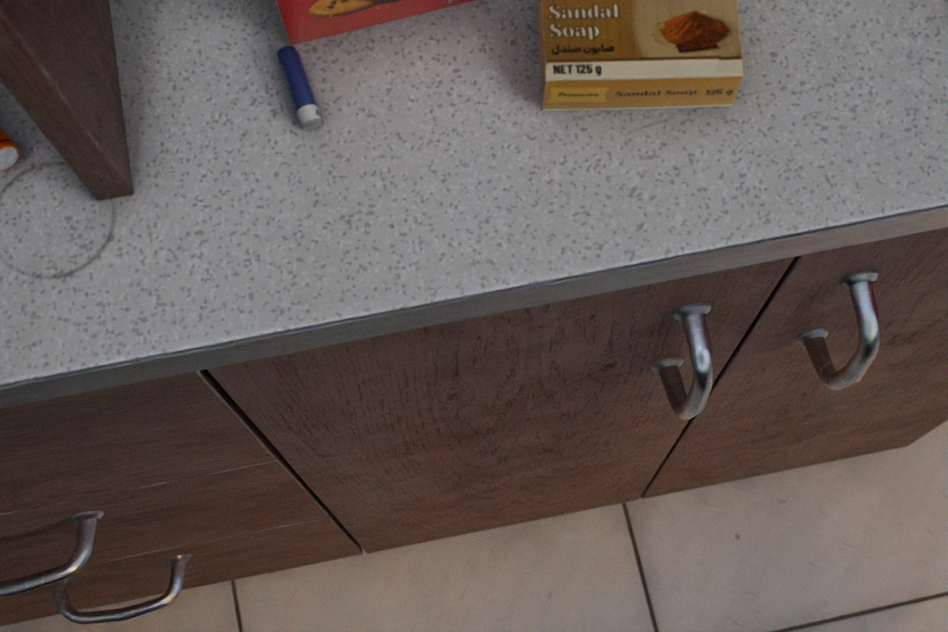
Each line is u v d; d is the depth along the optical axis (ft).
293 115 2.001
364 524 3.830
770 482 4.784
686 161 1.968
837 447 4.224
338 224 1.946
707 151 1.973
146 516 3.072
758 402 3.210
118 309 1.911
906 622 4.627
